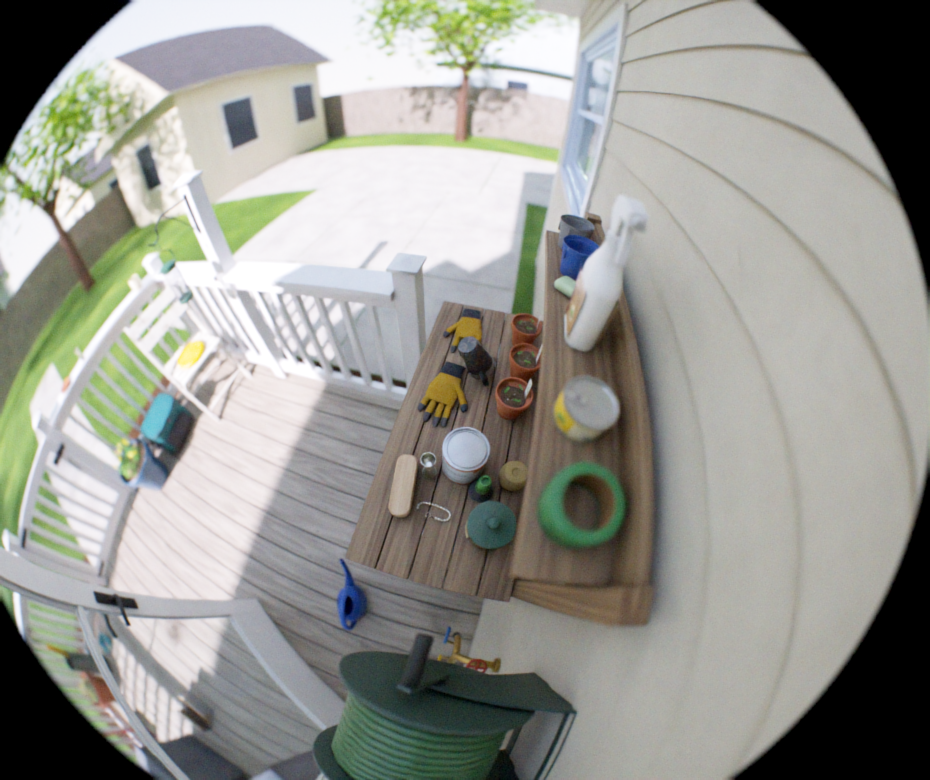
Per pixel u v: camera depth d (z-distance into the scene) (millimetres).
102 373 1063
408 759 162
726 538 167
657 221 417
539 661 419
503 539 553
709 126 200
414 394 907
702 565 187
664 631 185
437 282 2564
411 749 175
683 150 284
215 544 1266
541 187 4310
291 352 1728
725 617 119
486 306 2389
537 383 936
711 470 223
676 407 325
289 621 1084
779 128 77
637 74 374
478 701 277
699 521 219
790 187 99
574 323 459
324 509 1465
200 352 1498
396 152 5704
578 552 305
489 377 946
